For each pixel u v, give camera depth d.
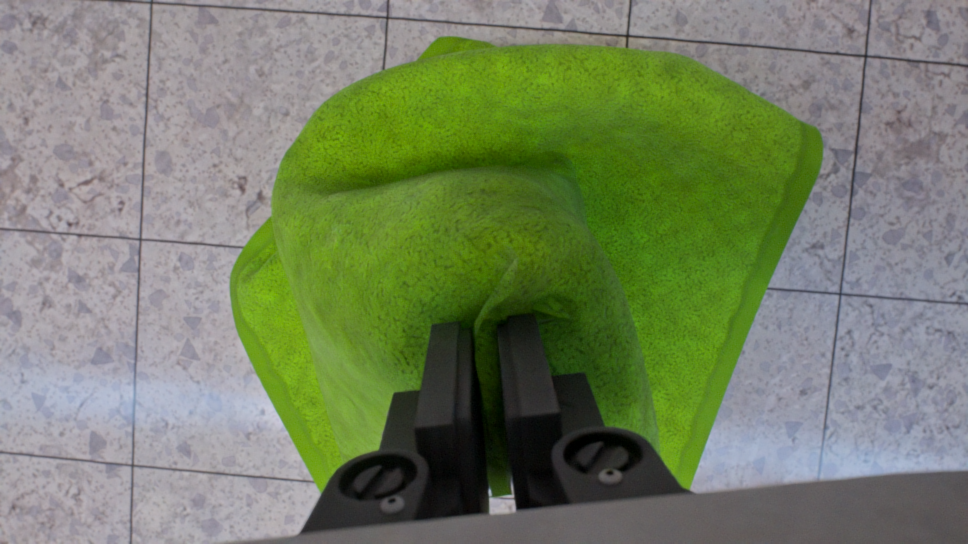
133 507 0.229
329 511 0.071
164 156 0.221
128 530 0.230
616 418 0.128
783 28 0.215
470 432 0.085
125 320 0.225
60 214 0.223
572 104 0.190
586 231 0.125
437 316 0.125
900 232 0.219
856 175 0.218
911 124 0.217
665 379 0.221
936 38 0.215
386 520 0.069
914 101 0.216
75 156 0.221
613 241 0.218
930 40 0.215
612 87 0.183
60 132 0.221
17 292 0.225
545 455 0.084
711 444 0.225
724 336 0.220
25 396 0.227
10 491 0.230
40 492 0.230
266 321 0.216
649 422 0.137
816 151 0.183
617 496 0.069
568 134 0.204
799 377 0.223
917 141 0.217
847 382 0.223
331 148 0.188
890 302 0.221
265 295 0.210
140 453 0.228
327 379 0.184
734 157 0.189
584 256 0.121
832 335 0.222
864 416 0.224
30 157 0.222
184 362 0.226
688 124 0.185
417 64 0.190
